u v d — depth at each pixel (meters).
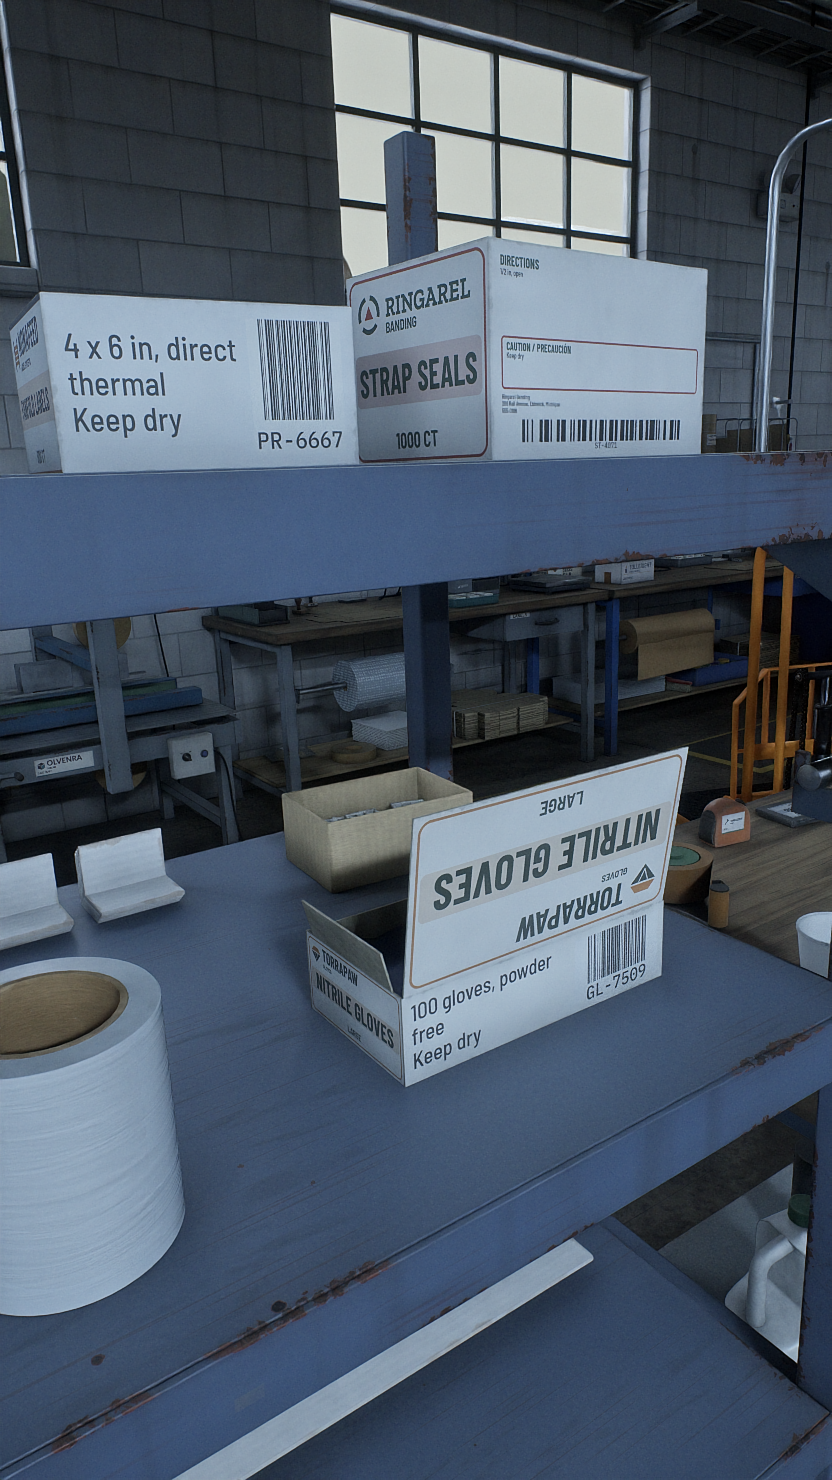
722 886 1.265
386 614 4.369
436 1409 0.835
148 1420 0.428
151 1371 0.438
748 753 3.524
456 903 0.614
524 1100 0.616
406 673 1.149
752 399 6.401
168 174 4.114
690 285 0.660
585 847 0.668
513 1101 0.615
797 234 6.330
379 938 0.746
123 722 3.488
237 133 4.239
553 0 4.983
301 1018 0.718
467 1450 0.800
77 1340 0.455
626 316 0.628
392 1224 0.518
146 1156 0.484
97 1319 0.466
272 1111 0.614
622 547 0.484
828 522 0.573
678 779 0.701
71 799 4.405
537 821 0.631
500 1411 0.832
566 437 0.615
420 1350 0.854
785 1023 0.689
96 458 0.501
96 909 0.882
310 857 0.960
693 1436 0.805
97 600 0.346
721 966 0.770
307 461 0.554
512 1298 0.904
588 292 0.604
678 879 1.329
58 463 0.499
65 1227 0.460
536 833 0.634
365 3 4.464
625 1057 0.656
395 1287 0.498
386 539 0.408
